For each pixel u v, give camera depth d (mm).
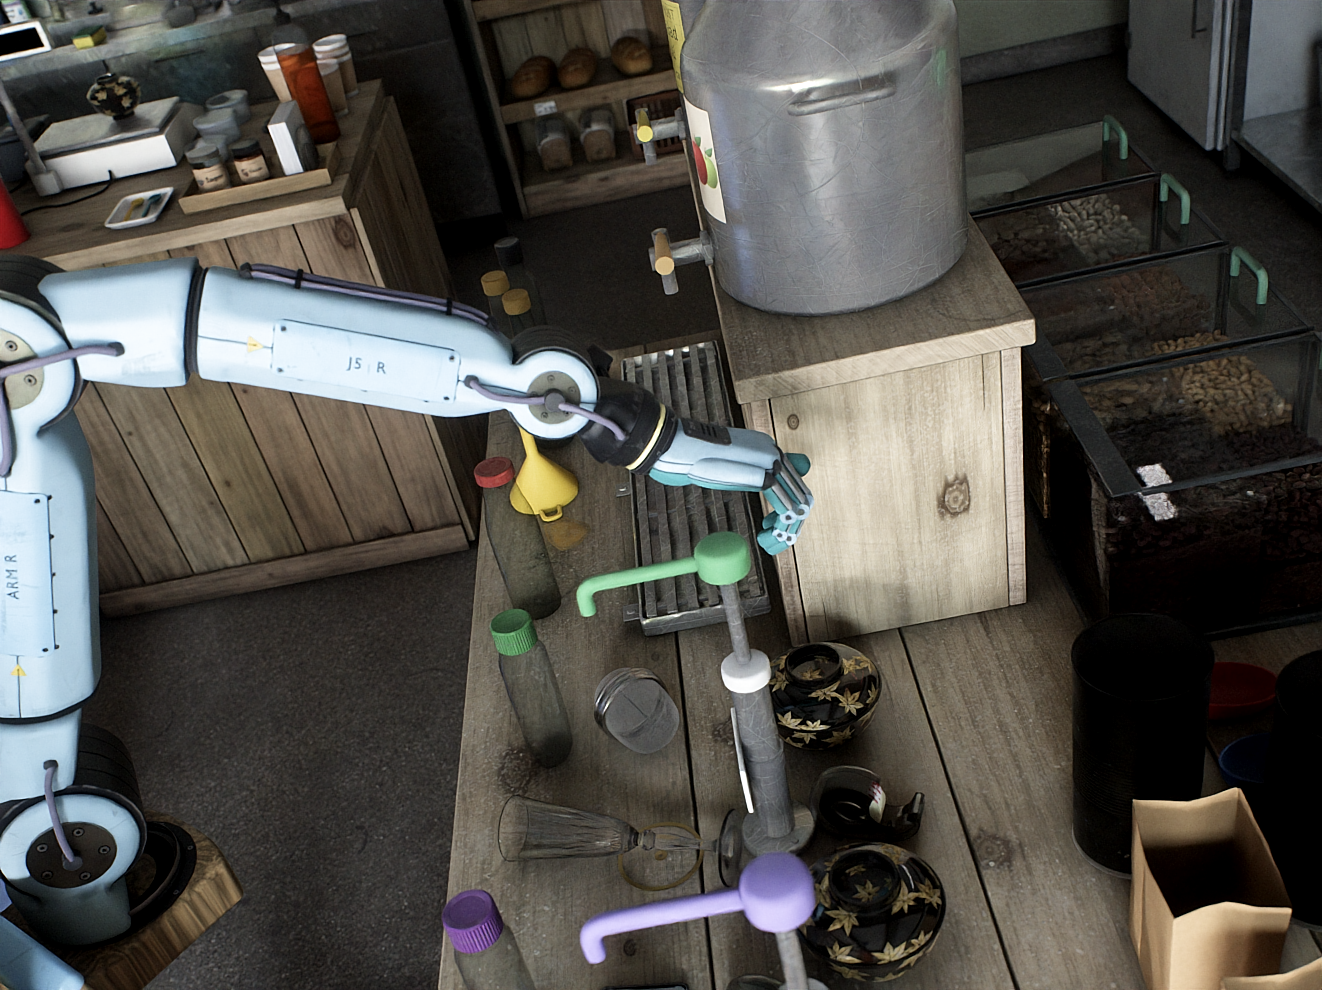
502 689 1418
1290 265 3629
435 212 4652
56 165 3038
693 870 1175
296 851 2586
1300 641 1259
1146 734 981
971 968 1048
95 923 1158
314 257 2822
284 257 2818
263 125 3212
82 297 919
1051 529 1404
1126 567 1225
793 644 1378
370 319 961
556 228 4800
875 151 1135
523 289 1680
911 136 1141
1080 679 993
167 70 4301
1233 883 1003
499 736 1361
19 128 2955
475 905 966
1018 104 4896
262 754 2830
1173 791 1021
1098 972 1026
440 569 3250
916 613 1366
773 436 1222
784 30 1097
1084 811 1076
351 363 959
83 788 1114
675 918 741
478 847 1246
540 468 1665
